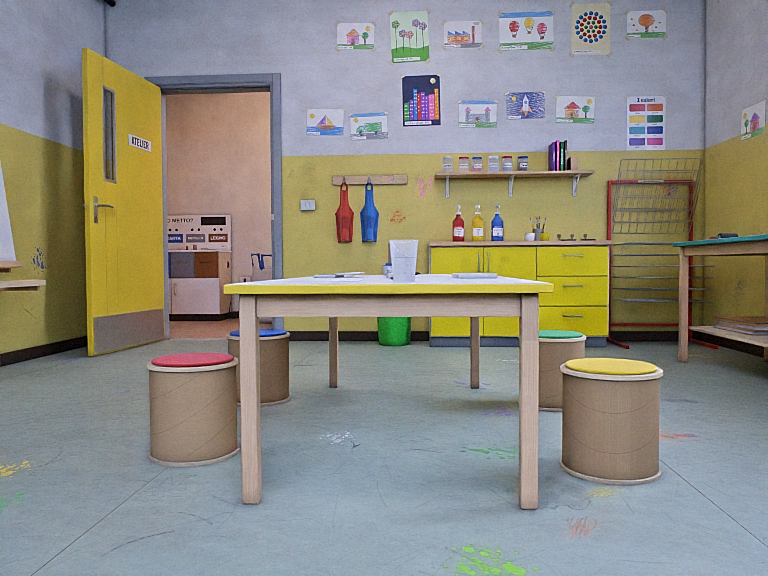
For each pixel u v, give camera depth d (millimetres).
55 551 1291
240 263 7234
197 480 1725
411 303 1515
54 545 1319
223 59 4951
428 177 4882
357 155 4910
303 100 4923
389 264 2123
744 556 1249
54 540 1344
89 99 4076
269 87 4982
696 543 1311
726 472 1759
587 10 4761
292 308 1534
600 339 4490
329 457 1929
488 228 4867
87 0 4739
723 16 4424
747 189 4117
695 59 4726
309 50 4906
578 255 4377
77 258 4599
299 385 3108
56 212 4333
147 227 4787
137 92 4643
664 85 4747
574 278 4423
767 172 3876
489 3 4807
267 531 1389
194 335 5425
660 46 4739
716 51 4536
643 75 4754
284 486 1675
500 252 4449
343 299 1525
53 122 4299
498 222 4693
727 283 4396
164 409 1854
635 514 1469
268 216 7194
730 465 1820
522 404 1496
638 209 4708
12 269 3858
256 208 7200
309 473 1780
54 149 4309
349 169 4918
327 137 4921
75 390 3004
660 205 4779
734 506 1510
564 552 1277
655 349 4344
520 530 1386
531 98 4810
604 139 4789
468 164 4859
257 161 7180
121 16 4990
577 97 4789
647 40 4743
